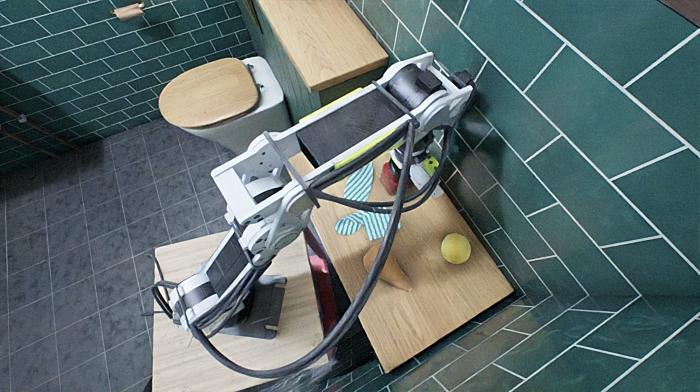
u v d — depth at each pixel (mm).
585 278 381
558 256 409
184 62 1469
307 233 728
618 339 268
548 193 375
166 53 1387
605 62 251
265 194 291
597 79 263
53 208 1446
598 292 372
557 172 347
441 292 550
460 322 528
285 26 629
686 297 273
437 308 538
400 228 602
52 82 1258
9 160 1466
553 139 332
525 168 392
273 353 519
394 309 536
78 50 1203
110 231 1400
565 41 274
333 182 237
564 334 327
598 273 359
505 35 329
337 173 234
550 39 285
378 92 288
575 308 373
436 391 361
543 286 470
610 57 246
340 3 663
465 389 329
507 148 406
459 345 466
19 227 1403
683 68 209
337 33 621
